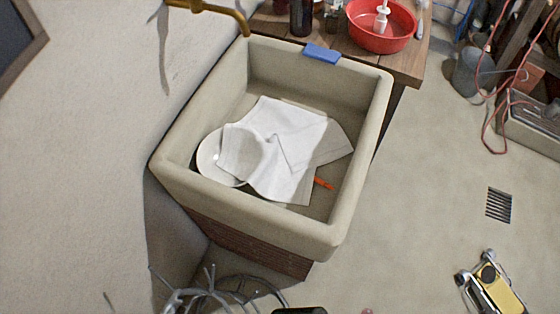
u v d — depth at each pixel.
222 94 0.970
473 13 2.121
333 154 0.974
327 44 0.967
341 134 0.999
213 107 0.943
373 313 1.311
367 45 0.923
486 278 1.251
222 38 0.946
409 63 0.926
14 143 0.384
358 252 1.469
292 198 0.910
